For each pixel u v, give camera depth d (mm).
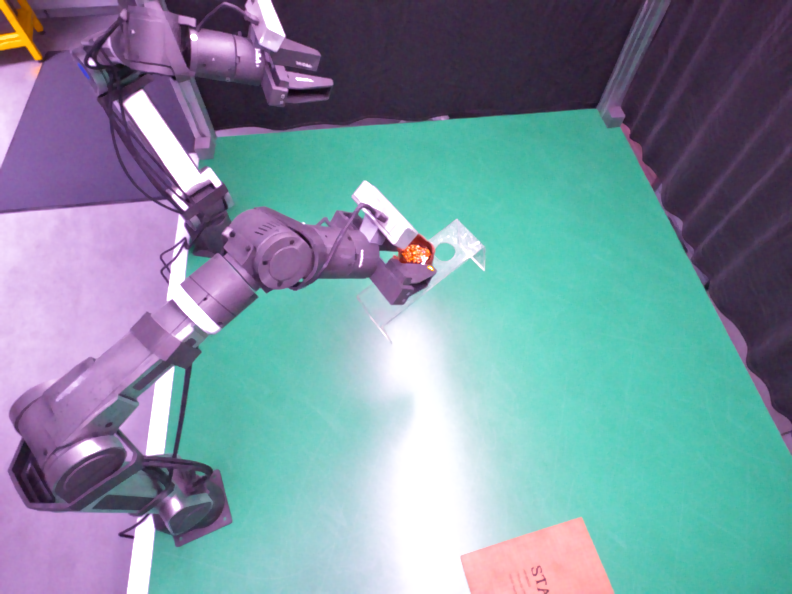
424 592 741
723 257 984
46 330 1880
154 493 596
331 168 1191
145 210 2189
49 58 2739
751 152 885
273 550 768
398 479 824
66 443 416
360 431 864
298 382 910
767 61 830
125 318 1910
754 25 866
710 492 817
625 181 1177
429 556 765
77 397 427
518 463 839
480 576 749
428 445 853
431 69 1165
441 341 956
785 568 761
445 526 787
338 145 1232
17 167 2310
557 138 1252
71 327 1888
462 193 1153
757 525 792
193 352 469
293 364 928
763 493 817
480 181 1174
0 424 1694
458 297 1007
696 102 1027
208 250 1056
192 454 842
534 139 1250
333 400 893
